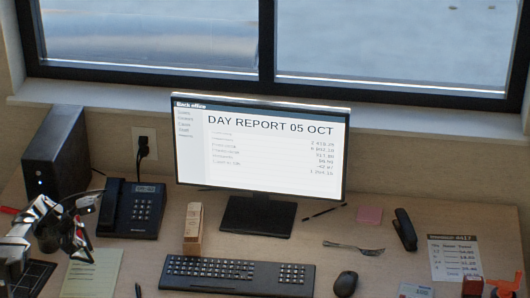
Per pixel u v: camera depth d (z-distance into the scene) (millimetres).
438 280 2734
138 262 2800
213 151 2848
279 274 2729
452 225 2937
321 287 2713
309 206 3014
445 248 2848
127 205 2941
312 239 2884
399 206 3014
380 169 3017
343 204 3010
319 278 2743
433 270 2769
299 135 2760
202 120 2791
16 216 2399
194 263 2772
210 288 2687
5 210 2977
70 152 2879
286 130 2758
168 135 3059
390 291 2699
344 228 2926
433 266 2783
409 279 2740
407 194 3057
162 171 3146
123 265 2789
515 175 2957
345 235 2899
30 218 2343
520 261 2802
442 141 2924
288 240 2880
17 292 2693
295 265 2760
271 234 2887
